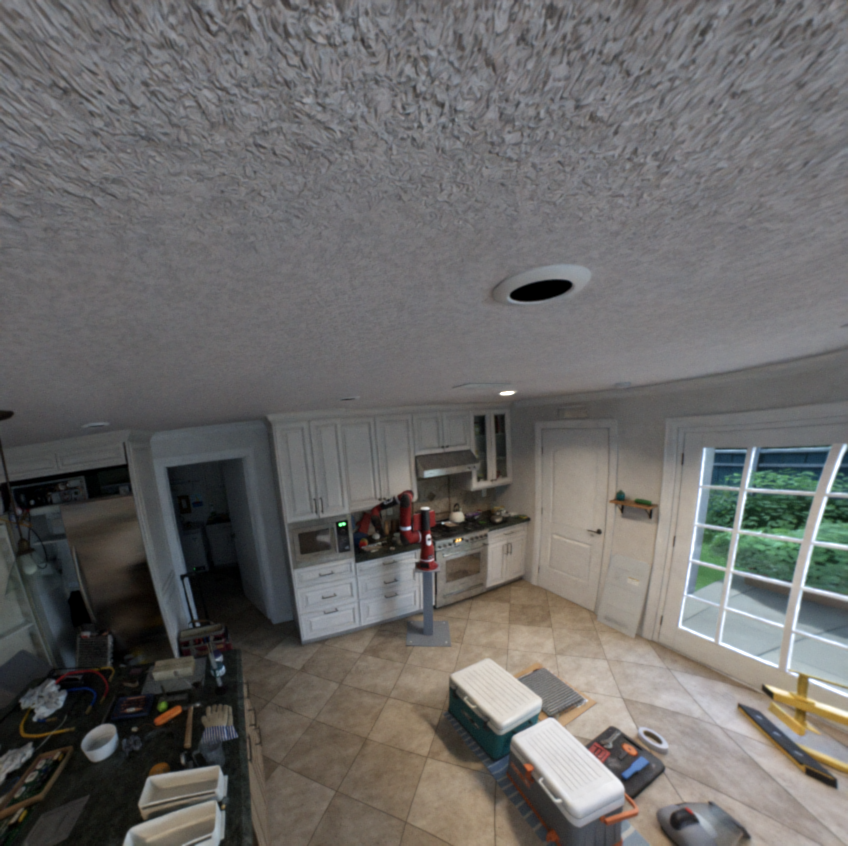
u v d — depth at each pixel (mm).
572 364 1274
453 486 4208
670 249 369
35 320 403
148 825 835
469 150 216
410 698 2395
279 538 3656
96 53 152
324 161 222
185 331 592
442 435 3677
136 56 152
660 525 2285
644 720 1759
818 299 670
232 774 1055
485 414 3816
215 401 1625
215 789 932
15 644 2159
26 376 639
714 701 1844
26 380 667
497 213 296
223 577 5274
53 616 2561
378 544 3487
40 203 222
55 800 970
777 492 1711
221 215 276
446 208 291
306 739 2092
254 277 422
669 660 2172
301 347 830
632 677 2085
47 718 1310
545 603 3398
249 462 3441
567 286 460
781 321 788
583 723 1816
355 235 342
